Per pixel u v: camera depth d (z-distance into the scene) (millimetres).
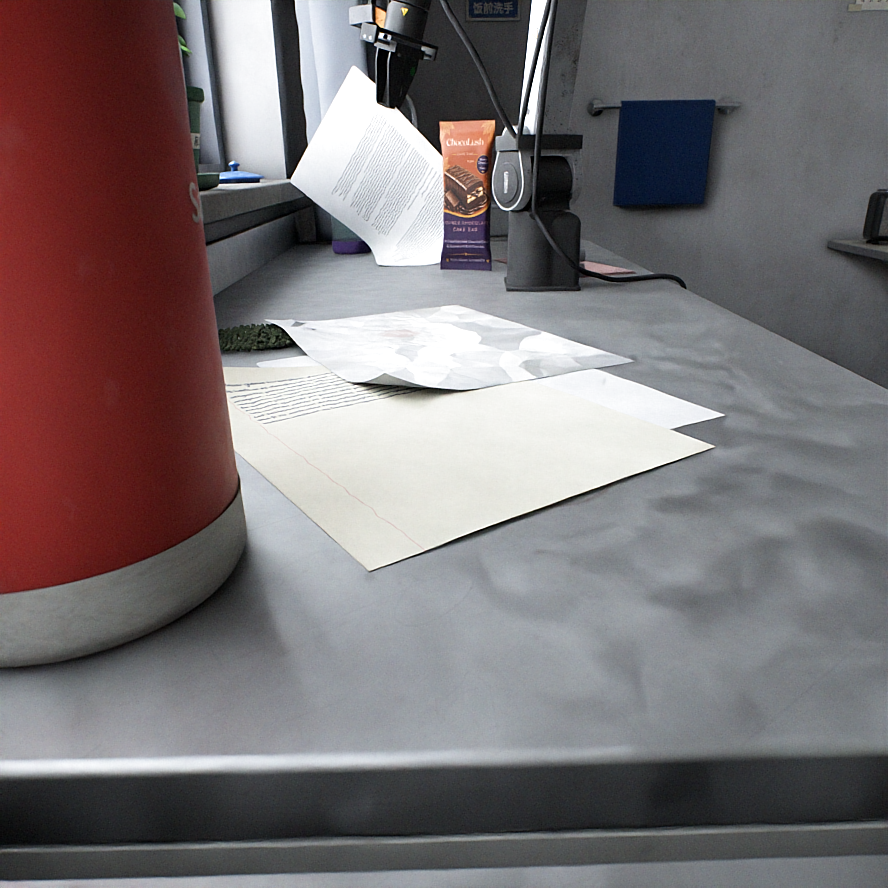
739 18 2082
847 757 190
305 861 200
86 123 184
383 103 1024
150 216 206
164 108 207
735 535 296
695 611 246
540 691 210
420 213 1098
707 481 345
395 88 1009
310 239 1482
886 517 308
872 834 201
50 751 191
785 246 2335
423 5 954
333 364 546
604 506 322
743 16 2080
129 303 204
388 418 432
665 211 2285
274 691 212
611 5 2063
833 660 221
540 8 745
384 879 156
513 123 2177
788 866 157
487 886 154
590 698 207
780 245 2333
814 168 2245
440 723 199
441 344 604
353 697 209
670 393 475
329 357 570
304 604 254
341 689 213
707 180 2252
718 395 470
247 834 196
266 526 309
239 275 964
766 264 2356
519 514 312
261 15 1281
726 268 2358
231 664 224
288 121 1420
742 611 246
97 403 204
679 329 652
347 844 198
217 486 252
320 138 1099
